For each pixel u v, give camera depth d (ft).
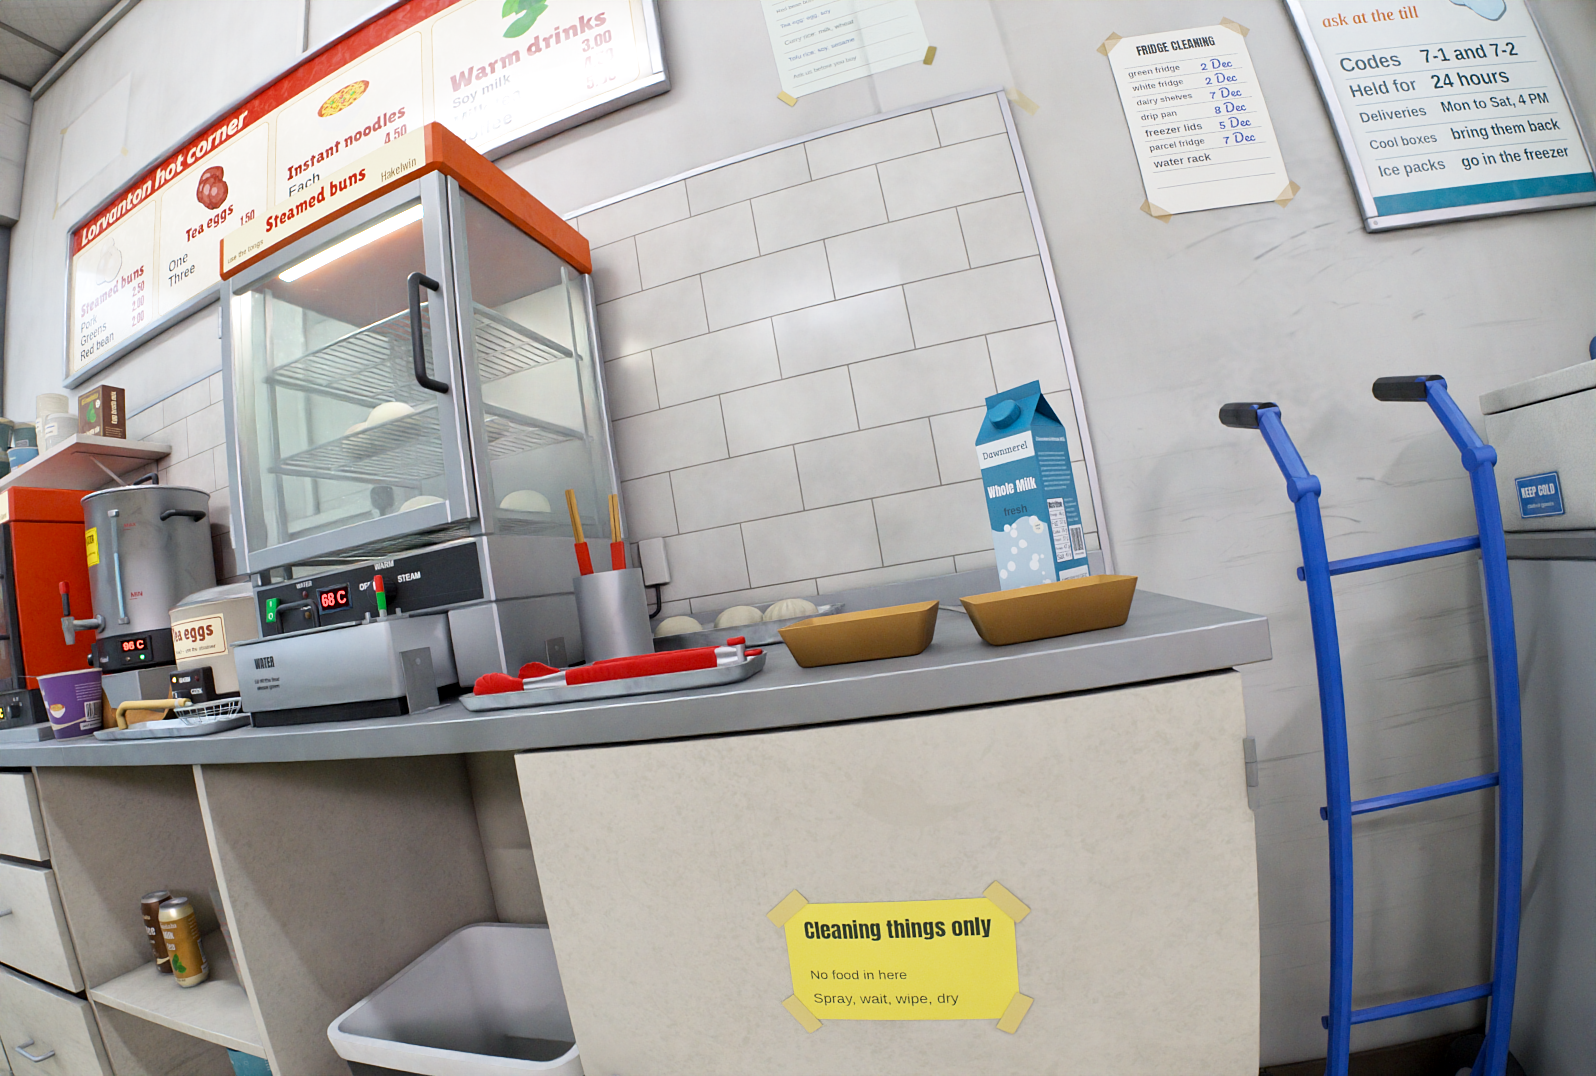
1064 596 1.607
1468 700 2.515
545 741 1.820
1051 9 2.968
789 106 3.345
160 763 2.333
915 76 3.165
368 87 4.073
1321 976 2.687
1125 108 2.889
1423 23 2.428
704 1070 1.720
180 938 2.842
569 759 1.808
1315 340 2.699
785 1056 1.656
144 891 3.199
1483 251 2.444
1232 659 1.365
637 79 3.517
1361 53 2.534
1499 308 2.435
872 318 3.233
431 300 2.354
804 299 3.322
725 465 3.443
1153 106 2.852
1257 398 2.782
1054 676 1.471
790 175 3.330
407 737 1.954
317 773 2.887
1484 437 2.481
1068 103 2.969
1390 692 2.625
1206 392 2.845
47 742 2.851
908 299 3.185
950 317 3.134
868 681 1.584
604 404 3.447
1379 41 2.503
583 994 1.816
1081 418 2.978
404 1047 2.206
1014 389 2.309
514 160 3.800
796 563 3.352
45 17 4.921
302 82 4.265
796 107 3.335
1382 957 2.604
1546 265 2.351
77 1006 2.722
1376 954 2.613
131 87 5.064
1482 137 2.387
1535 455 2.013
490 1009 3.175
